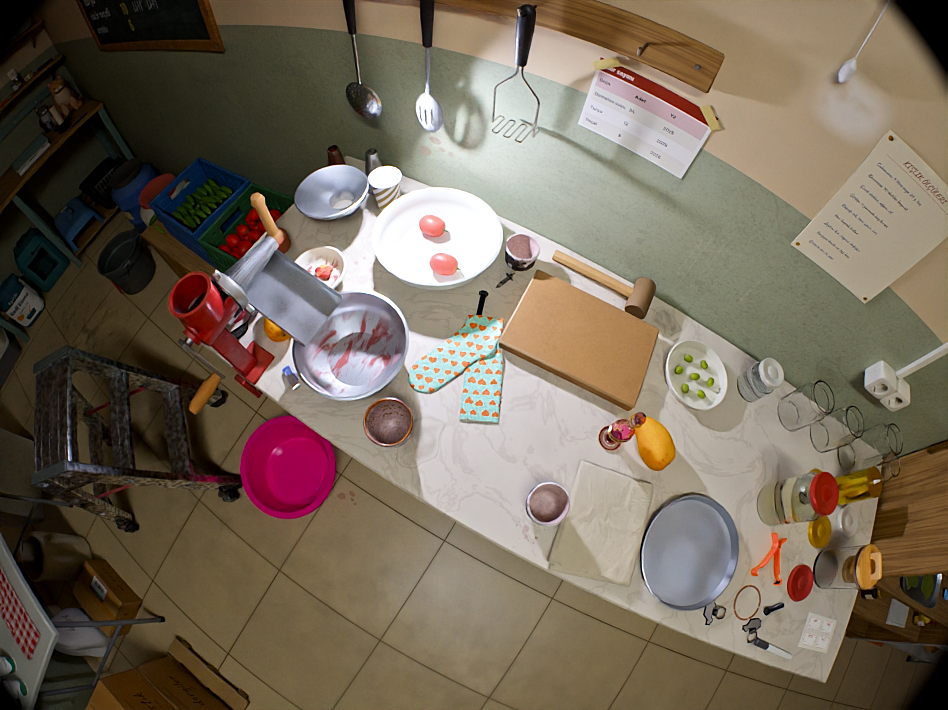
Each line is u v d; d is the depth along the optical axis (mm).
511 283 900
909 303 463
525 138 745
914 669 1053
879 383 606
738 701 1184
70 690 746
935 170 283
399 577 1434
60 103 1357
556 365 797
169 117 1348
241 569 1396
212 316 580
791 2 273
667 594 652
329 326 817
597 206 798
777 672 1221
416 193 904
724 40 381
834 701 1094
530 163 795
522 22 473
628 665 1298
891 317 513
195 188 1448
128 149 1874
